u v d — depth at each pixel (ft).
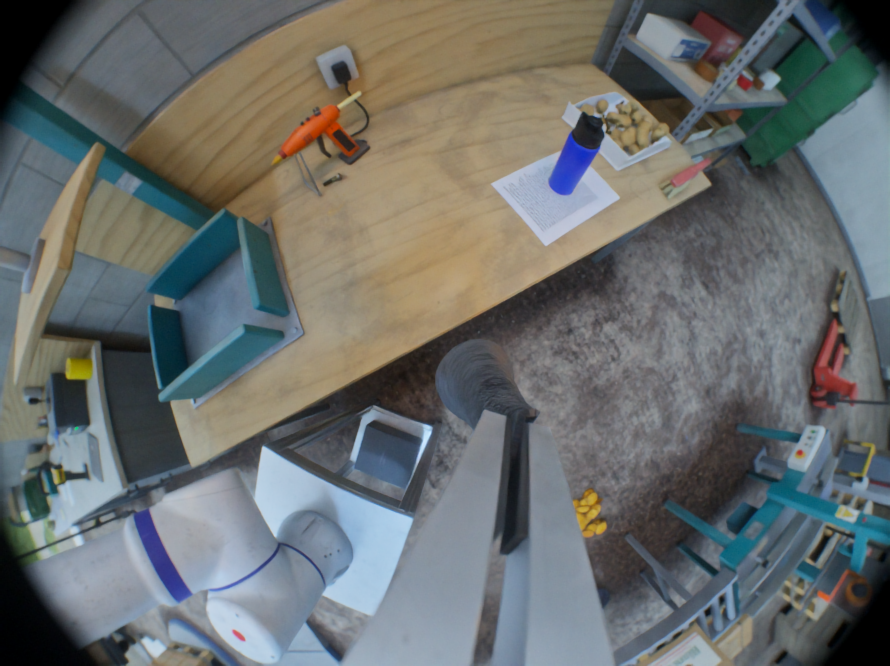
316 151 1.937
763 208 4.951
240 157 1.581
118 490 1.246
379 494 1.596
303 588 0.854
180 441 2.510
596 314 4.473
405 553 3.788
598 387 4.255
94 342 1.578
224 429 1.539
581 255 1.710
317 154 1.929
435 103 1.999
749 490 3.586
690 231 4.757
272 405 1.574
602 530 3.586
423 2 1.105
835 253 4.689
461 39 1.547
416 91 1.956
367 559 1.367
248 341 1.332
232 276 1.723
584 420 4.166
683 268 4.600
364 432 3.435
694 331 4.363
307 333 1.655
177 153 1.125
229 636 0.454
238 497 0.899
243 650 0.440
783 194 5.110
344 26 1.073
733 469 3.754
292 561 0.962
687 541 3.518
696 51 1.532
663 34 1.447
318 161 1.912
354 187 1.841
